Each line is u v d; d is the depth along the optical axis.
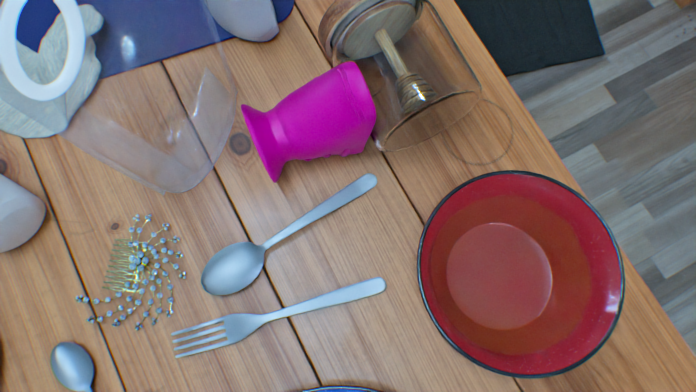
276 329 0.431
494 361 0.379
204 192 0.461
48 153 0.470
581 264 0.419
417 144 0.473
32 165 0.467
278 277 0.442
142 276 0.442
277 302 0.436
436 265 0.424
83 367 0.420
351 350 0.427
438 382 0.421
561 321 0.413
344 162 0.468
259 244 0.449
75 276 0.442
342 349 0.427
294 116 0.409
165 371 0.422
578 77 1.326
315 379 0.421
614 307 0.382
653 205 1.240
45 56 0.446
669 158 1.271
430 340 0.429
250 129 0.400
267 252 0.447
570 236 0.424
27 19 0.500
